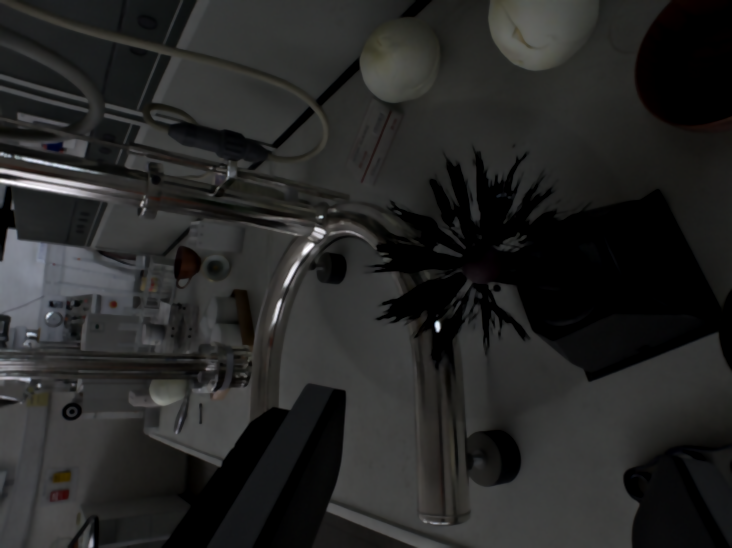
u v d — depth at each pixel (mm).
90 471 4174
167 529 3843
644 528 82
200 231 1222
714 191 377
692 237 387
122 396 2039
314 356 889
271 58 847
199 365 561
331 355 838
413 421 642
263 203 637
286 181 680
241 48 820
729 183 369
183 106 988
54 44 790
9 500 3815
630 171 437
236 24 763
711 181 379
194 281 1651
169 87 922
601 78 471
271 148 1157
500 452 484
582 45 483
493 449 489
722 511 67
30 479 3898
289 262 773
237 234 1274
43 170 499
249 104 986
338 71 887
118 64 844
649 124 426
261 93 950
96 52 810
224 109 1003
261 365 827
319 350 876
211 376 556
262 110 1009
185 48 807
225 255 1400
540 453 480
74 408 3470
